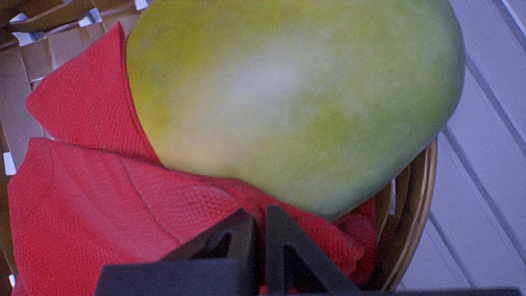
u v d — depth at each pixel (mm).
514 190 287
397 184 225
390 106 135
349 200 154
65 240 211
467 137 289
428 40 135
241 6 139
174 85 146
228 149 140
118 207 171
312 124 135
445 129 293
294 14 133
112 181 162
